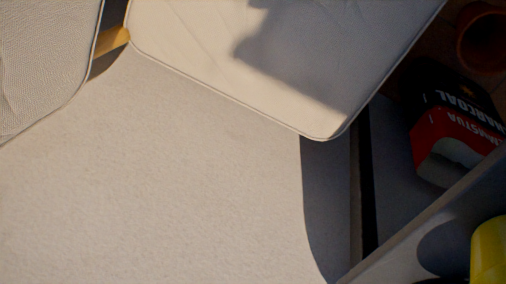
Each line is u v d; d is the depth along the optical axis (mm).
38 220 457
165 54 630
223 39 594
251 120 768
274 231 604
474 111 880
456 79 980
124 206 521
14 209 452
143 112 655
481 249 353
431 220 388
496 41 909
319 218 666
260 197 639
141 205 534
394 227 736
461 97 905
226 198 607
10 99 370
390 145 937
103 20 779
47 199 480
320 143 817
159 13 590
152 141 620
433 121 812
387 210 761
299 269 576
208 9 571
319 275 584
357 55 568
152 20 599
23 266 414
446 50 1003
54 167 514
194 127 684
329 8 536
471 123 828
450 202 371
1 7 291
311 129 661
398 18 527
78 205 494
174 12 585
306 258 595
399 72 1064
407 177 873
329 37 559
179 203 563
